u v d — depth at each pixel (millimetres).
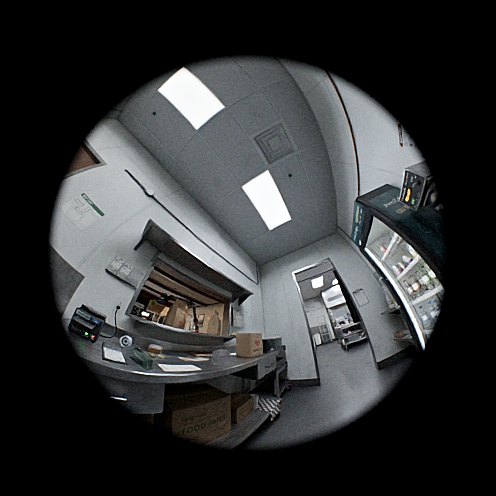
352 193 1194
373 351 670
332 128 690
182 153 1182
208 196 1798
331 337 3884
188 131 940
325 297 5055
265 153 1280
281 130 997
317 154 1205
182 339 740
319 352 2793
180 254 992
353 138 546
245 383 923
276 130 1010
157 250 916
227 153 1282
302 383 962
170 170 1349
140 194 852
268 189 1737
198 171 1450
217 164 1400
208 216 2042
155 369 212
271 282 2751
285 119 866
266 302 2465
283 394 819
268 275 2953
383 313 823
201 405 246
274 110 776
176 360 405
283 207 1993
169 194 1284
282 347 1411
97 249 393
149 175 1001
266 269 3132
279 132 1014
